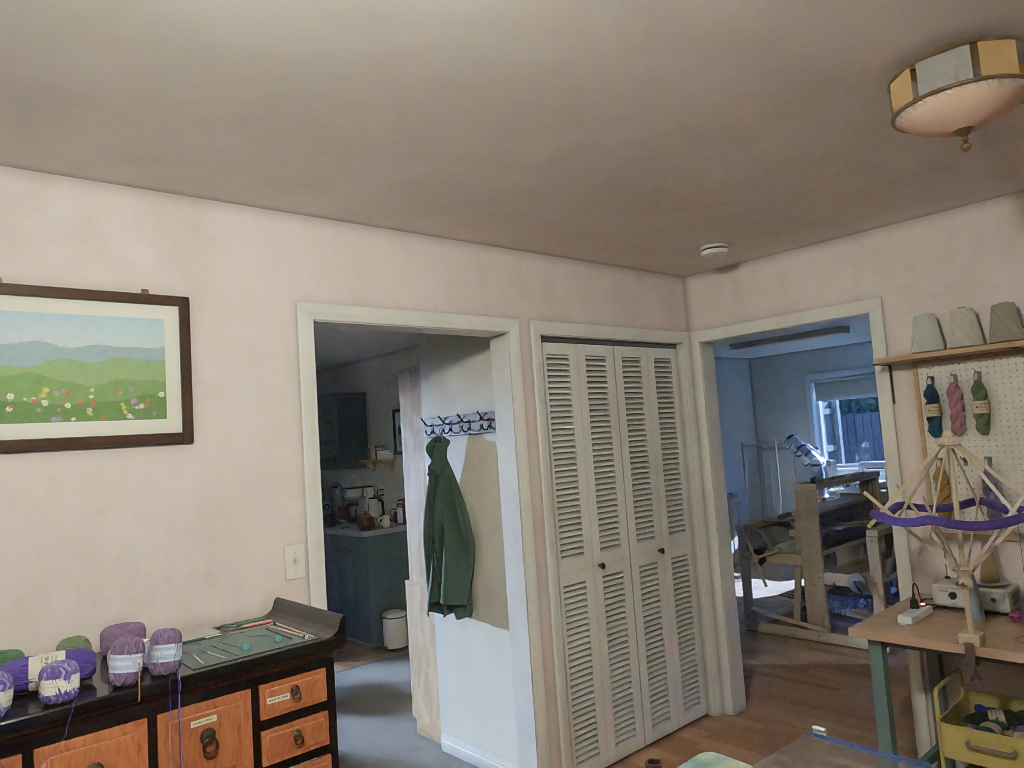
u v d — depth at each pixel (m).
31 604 1.953
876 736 3.521
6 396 1.955
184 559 2.220
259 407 2.425
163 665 1.733
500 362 3.235
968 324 2.940
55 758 1.582
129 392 2.156
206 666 1.806
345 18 1.441
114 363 2.138
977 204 3.047
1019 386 2.916
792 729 3.668
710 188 2.625
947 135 1.813
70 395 2.055
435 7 1.425
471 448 3.551
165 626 2.165
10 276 2.001
